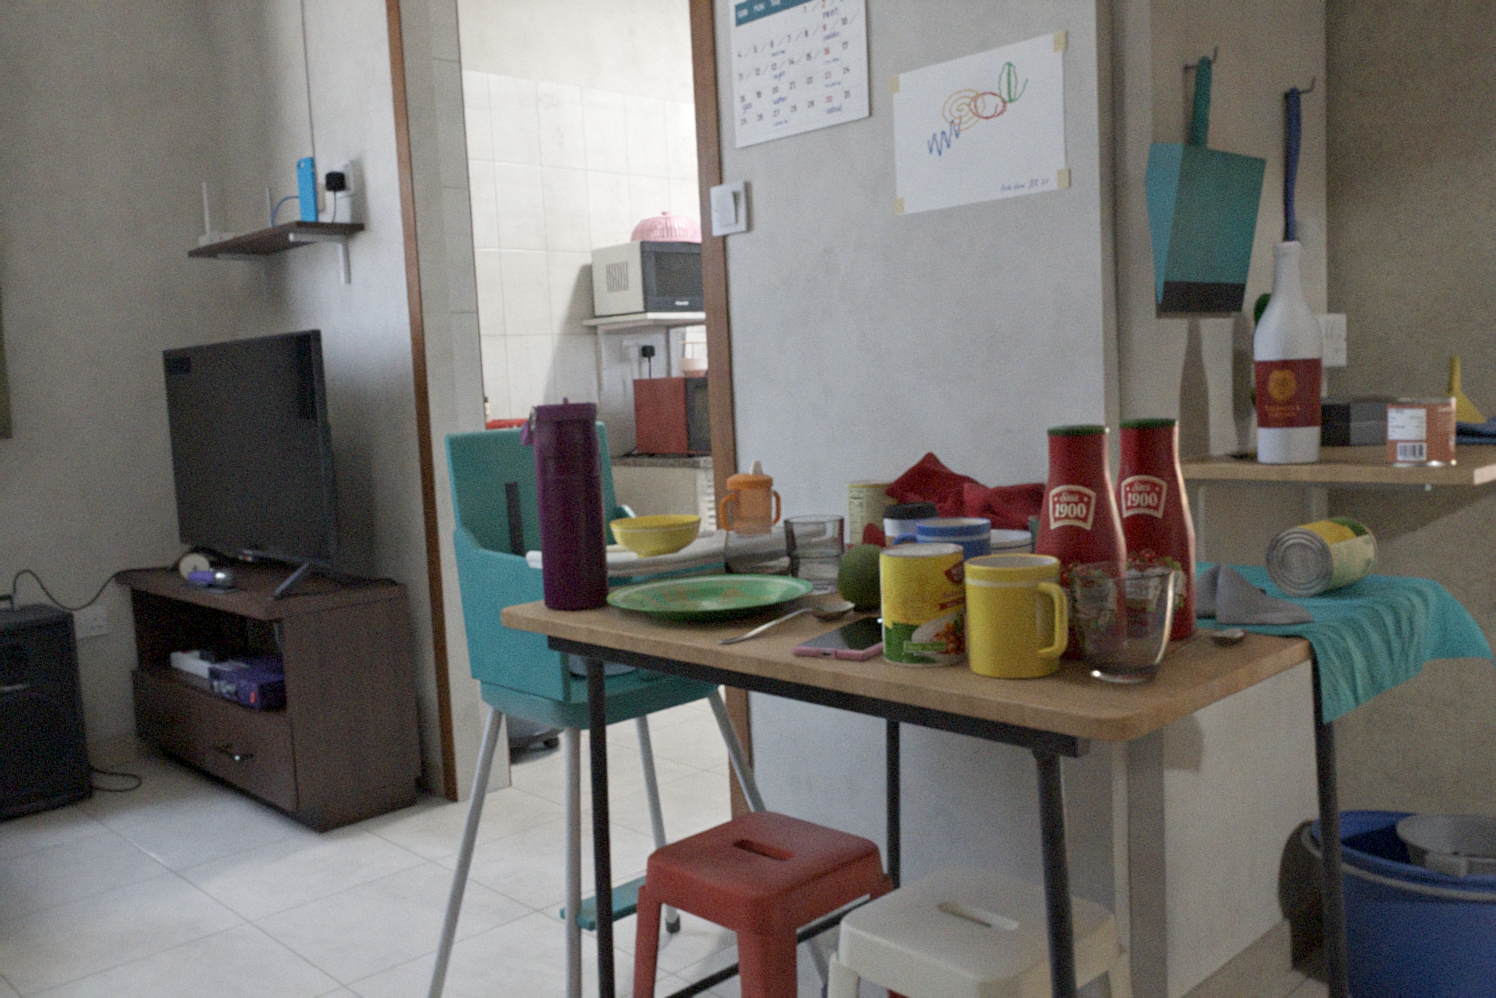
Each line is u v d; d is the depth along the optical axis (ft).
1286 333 5.280
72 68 11.406
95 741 11.736
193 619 12.212
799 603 4.883
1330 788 4.776
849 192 6.654
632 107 15.804
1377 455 5.602
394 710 10.089
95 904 8.534
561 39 15.035
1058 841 3.499
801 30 6.757
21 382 11.213
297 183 11.219
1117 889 5.944
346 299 10.783
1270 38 6.312
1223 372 6.093
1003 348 6.064
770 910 4.481
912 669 3.712
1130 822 5.980
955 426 6.316
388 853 9.210
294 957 7.566
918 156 6.305
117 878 8.987
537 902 8.196
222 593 10.077
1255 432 6.354
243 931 7.976
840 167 6.681
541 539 5.003
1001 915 4.230
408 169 9.797
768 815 5.307
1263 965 6.575
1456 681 6.742
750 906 4.494
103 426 11.693
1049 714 3.230
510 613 5.010
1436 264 6.604
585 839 9.293
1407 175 6.660
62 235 11.398
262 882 8.775
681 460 14.371
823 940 7.350
